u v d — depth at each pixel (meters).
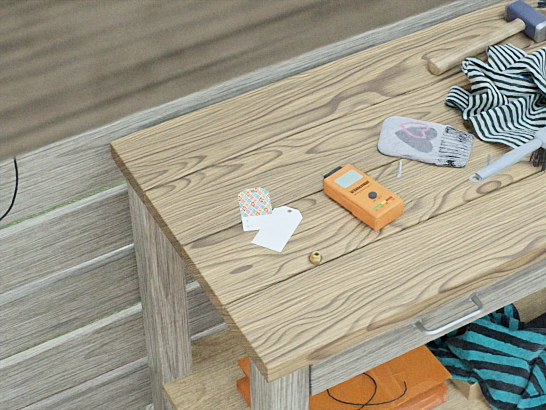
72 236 2.383
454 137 2.221
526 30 2.449
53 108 0.197
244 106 2.311
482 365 2.553
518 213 2.116
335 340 1.930
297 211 2.118
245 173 2.185
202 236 2.082
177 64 0.205
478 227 2.093
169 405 2.669
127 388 2.743
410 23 2.494
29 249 2.348
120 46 0.197
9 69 0.189
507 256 2.046
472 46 2.391
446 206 2.128
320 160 2.208
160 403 2.689
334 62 2.401
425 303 1.993
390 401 2.471
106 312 2.560
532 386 2.564
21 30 0.185
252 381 2.046
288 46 0.215
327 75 2.374
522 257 2.056
